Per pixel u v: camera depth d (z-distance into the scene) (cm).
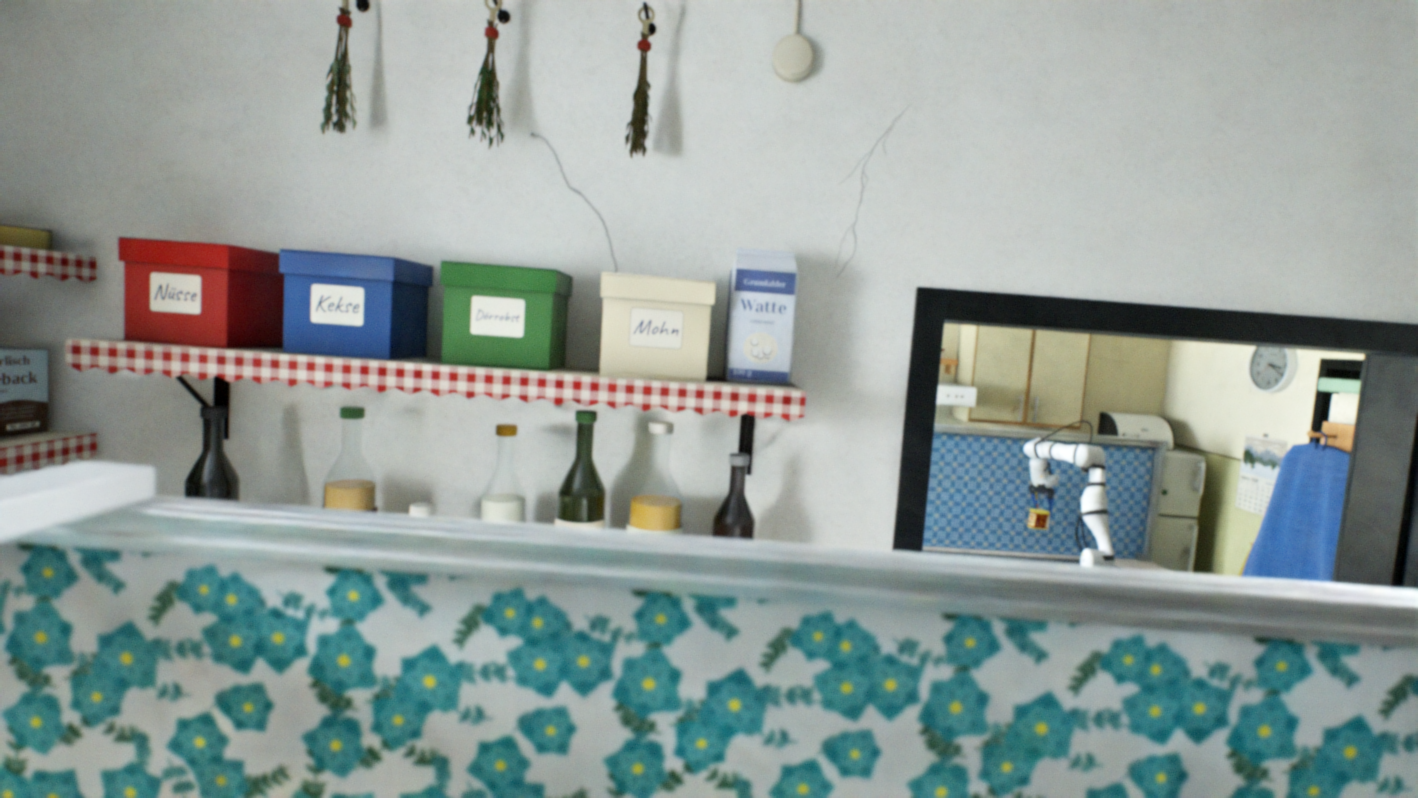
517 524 34.9
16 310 115.2
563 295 106.8
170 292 99.4
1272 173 116.8
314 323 100.1
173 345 98.1
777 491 119.8
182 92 112.8
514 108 113.9
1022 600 33.0
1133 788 35.3
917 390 117.7
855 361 118.2
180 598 35.2
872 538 120.7
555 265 116.1
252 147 113.7
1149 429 439.5
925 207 116.3
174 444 117.4
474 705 35.4
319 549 33.0
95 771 36.0
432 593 35.0
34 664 35.6
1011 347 441.8
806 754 35.4
